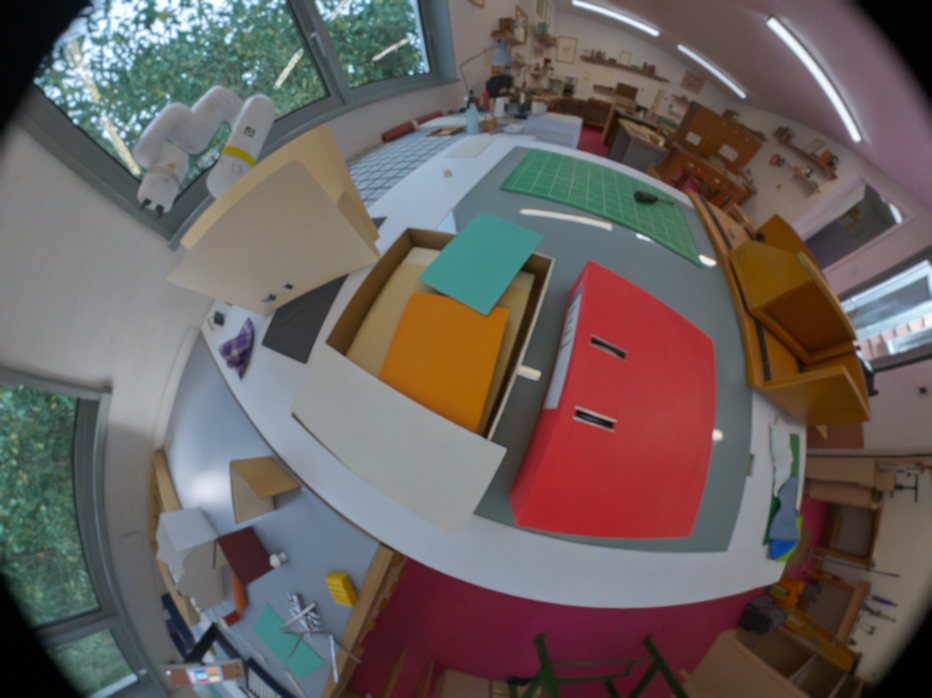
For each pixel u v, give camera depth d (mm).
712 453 178
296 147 125
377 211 399
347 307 220
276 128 329
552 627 553
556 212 351
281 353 285
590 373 171
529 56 1208
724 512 137
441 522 138
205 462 217
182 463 212
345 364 191
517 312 220
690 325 198
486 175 422
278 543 173
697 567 113
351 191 214
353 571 166
